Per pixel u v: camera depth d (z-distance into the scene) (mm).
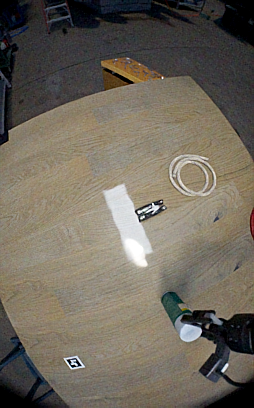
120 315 412
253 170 534
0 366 471
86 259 455
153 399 307
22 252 453
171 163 520
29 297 416
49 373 336
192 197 503
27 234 468
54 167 525
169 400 301
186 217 488
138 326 403
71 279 438
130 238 472
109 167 525
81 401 298
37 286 428
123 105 594
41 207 491
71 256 456
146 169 525
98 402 301
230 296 420
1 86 1348
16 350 700
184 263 453
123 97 606
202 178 520
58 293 425
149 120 576
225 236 472
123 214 489
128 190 507
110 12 2361
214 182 506
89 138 553
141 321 407
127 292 431
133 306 420
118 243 468
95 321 406
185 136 561
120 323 405
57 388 314
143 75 851
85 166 526
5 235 465
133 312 415
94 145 546
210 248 463
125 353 375
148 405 296
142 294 430
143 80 809
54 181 513
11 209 487
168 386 327
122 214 489
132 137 555
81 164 528
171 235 474
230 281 433
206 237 472
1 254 448
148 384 334
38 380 639
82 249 462
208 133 568
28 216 483
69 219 483
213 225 481
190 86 639
